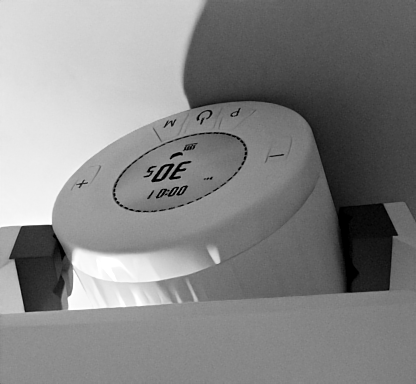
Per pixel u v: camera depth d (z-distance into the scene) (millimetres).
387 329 120
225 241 145
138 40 189
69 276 179
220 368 114
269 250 150
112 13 186
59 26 192
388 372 112
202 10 180
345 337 119
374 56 176
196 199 157
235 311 127
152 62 191
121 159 182
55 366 117
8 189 228
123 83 197
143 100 198
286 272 154
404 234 162
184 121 188
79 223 161
